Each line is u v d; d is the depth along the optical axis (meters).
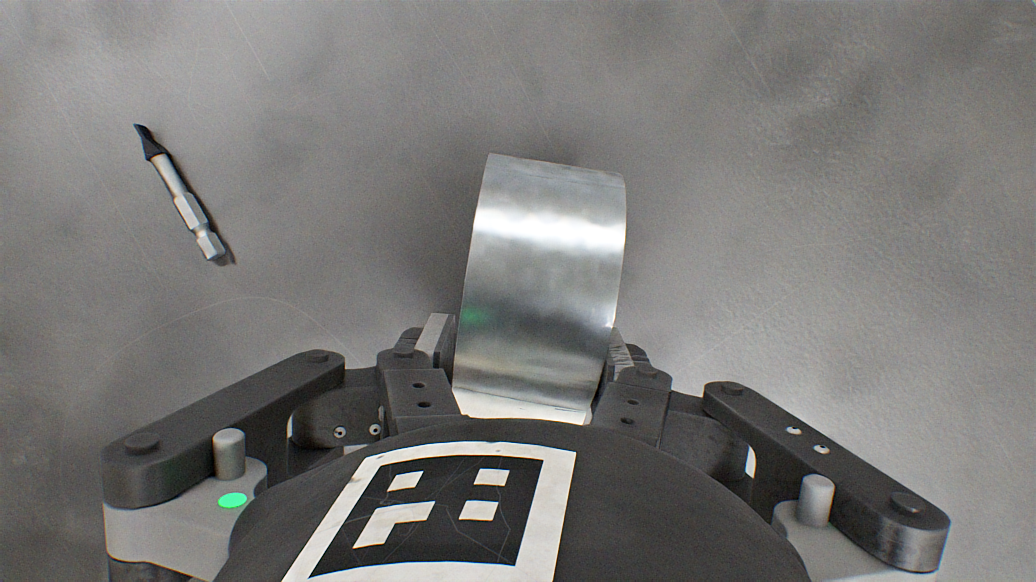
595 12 0.230
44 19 0.230
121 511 0.106
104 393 0.241
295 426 0.153
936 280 0.239
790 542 0.102
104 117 0.233
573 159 0.235
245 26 0.230
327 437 0.153
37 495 0.245
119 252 0.237
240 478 0.117
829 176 0.236
